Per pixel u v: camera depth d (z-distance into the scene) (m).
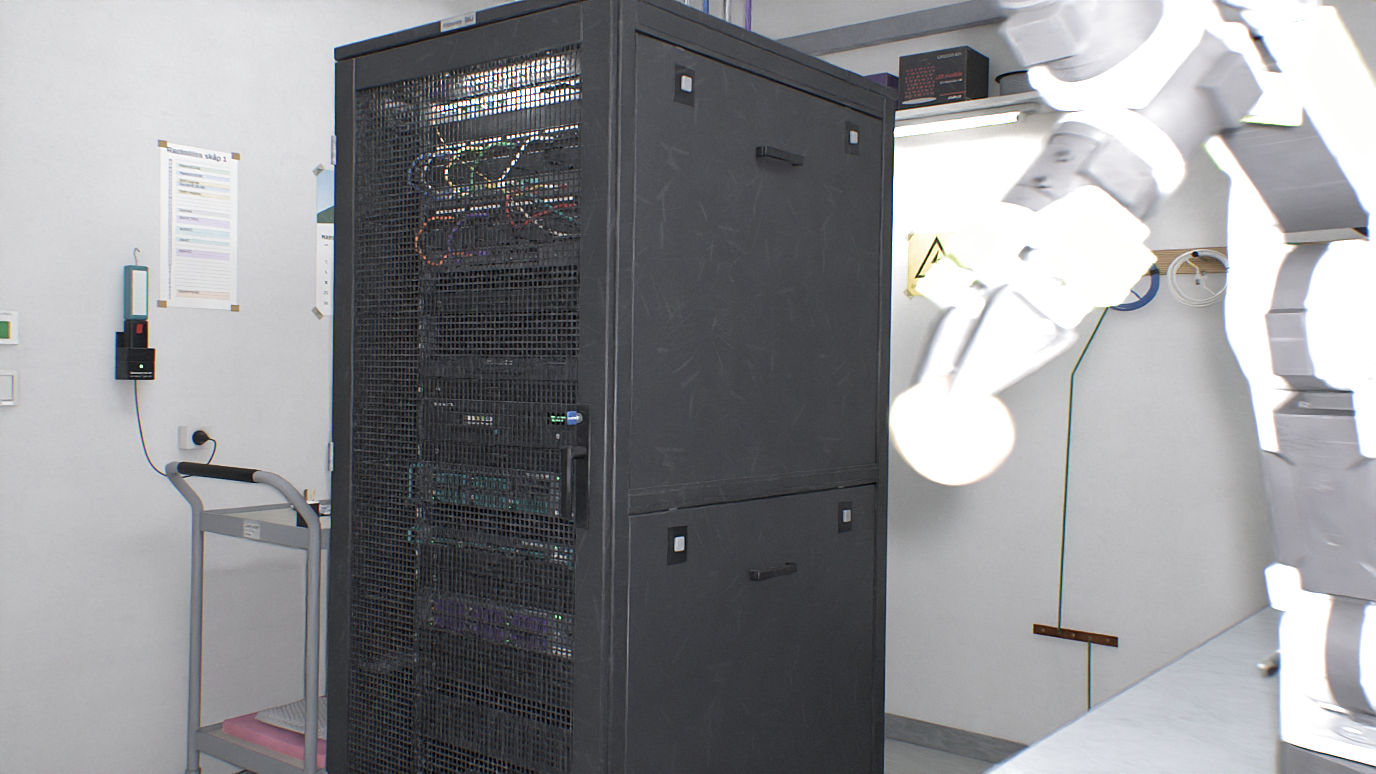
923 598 3.799
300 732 2.975
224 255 3.178
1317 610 0.678
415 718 2.347
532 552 2.307
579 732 2.059
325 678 3.454
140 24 2.997
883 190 2.750
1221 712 1.052
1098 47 0.479
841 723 2.655
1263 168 0.621
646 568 2.112
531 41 2.133
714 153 2.245
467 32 2.240
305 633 3.398
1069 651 3.504
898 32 3.799
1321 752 0.691
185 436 3.068
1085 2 0.466
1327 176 0.607
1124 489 3.403
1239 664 1.230
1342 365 0.605
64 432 2.870
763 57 2.358
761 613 2.399
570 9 2.072
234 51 3.194
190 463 2.882
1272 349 0.621
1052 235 0.488
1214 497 3.253
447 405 2.459
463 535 2.432
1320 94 0.560
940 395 0.505
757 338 2.369
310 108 3.376
